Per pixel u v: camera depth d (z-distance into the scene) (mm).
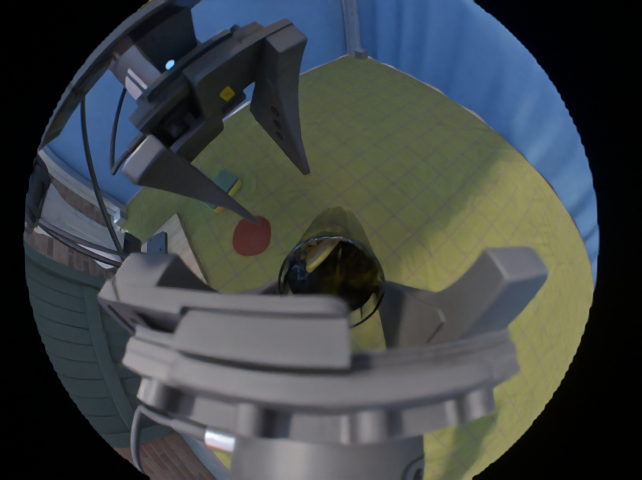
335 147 502
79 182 379
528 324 285
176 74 67
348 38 594
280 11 421
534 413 175
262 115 151
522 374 249
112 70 72
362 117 527
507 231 359
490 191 396
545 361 235
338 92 582
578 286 254
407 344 86
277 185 491
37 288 464
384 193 439
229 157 556
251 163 531
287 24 73
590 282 225
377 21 472
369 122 516
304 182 481
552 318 266
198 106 104
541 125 291
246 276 428
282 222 456
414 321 80
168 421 50
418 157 456
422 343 71
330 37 575
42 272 569
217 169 549
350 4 445
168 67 68
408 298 88
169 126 100
